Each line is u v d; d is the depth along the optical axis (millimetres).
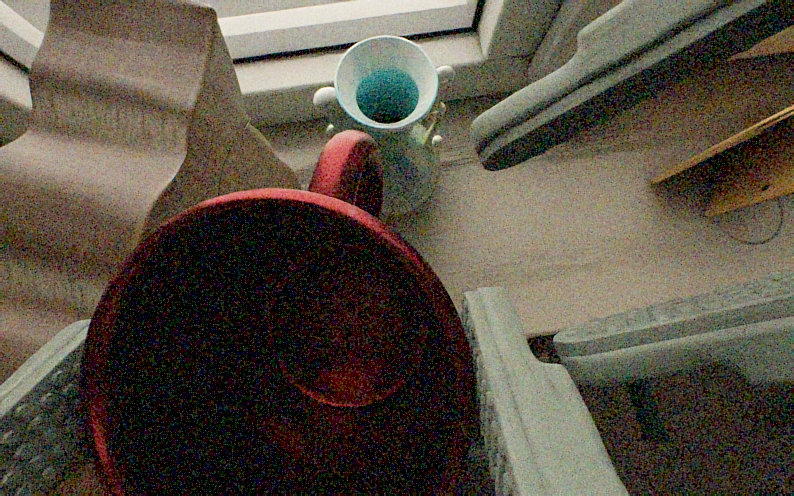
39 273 117
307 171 318
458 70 287
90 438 78
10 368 108
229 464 102
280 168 216
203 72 131
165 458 89
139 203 119
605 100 72
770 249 308
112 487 78
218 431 108
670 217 312
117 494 78
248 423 120
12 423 68
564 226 311
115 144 131
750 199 271
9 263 117
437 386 97
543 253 306
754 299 60
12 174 118
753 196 270
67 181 119
